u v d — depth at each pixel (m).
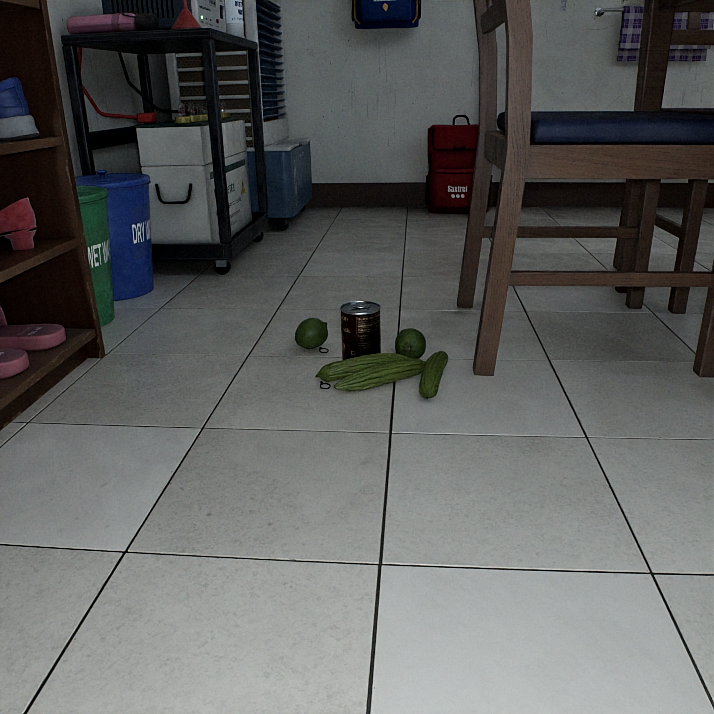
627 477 0.863
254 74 2.086
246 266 1.963
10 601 0.665
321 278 1.820
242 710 0.543
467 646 0.604
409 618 0.639
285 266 1.953
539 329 1.404
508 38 0.972
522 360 1.244
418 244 2.199
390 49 2.674
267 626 0.632
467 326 1.430
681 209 2.774
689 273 1.092
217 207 1.771
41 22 1.059
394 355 1.192
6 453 0.950
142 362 1.271
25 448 0.964
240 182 2.116
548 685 0.561
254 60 2.070
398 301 1.608
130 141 2.043
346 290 1.705
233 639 0.617
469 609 0.648
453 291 1.679
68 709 0.544
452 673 0.576
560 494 0.831
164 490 0.858
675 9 1.398
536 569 0.703
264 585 0.686
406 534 0.762
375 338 1.202
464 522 0.781
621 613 0.637
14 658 0.595
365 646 0.607
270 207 2.391
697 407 1.047
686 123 0.997
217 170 1.732
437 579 0.690
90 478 0.885
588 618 0.632
